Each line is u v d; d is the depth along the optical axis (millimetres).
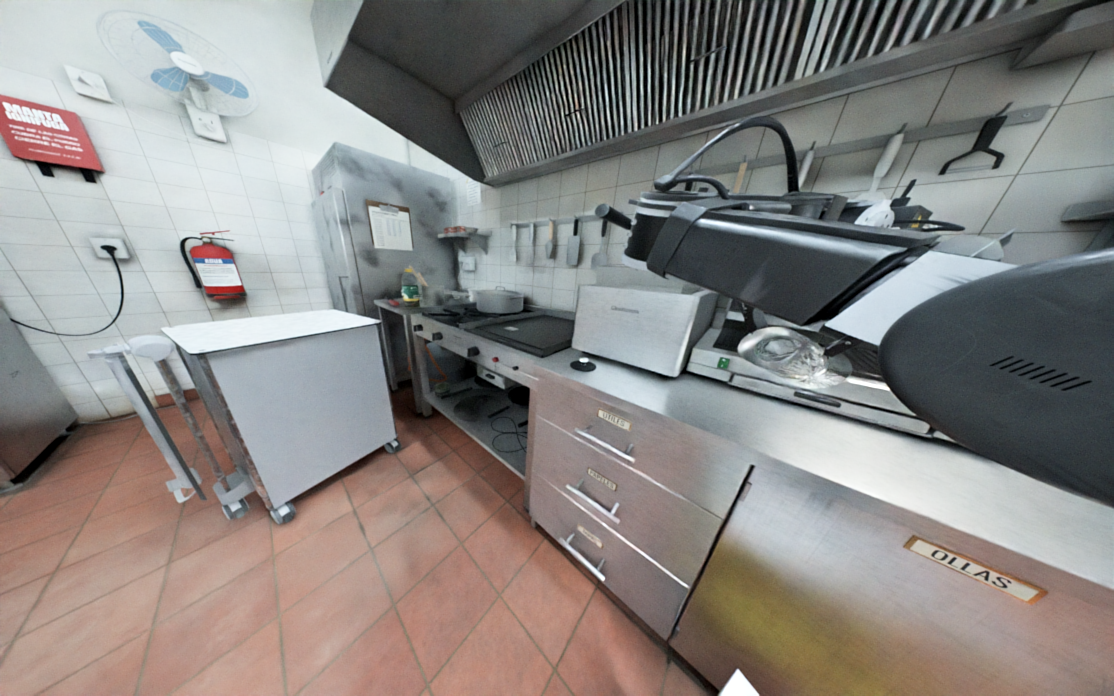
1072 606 228
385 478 1030
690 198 184
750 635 429
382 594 673
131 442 1163
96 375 1265
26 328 1110
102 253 1173
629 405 464
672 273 195
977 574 258
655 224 205
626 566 586
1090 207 457
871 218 235
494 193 1473
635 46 718
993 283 78
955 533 250
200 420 1335
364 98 936
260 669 543
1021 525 254
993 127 481
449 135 1196
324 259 1742
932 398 89
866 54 537
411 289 1247
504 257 1538
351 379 942
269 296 1649
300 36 1460
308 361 813
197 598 649
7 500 876
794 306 133
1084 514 270
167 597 649
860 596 323
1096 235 461
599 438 555
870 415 411
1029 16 423
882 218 233
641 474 504
